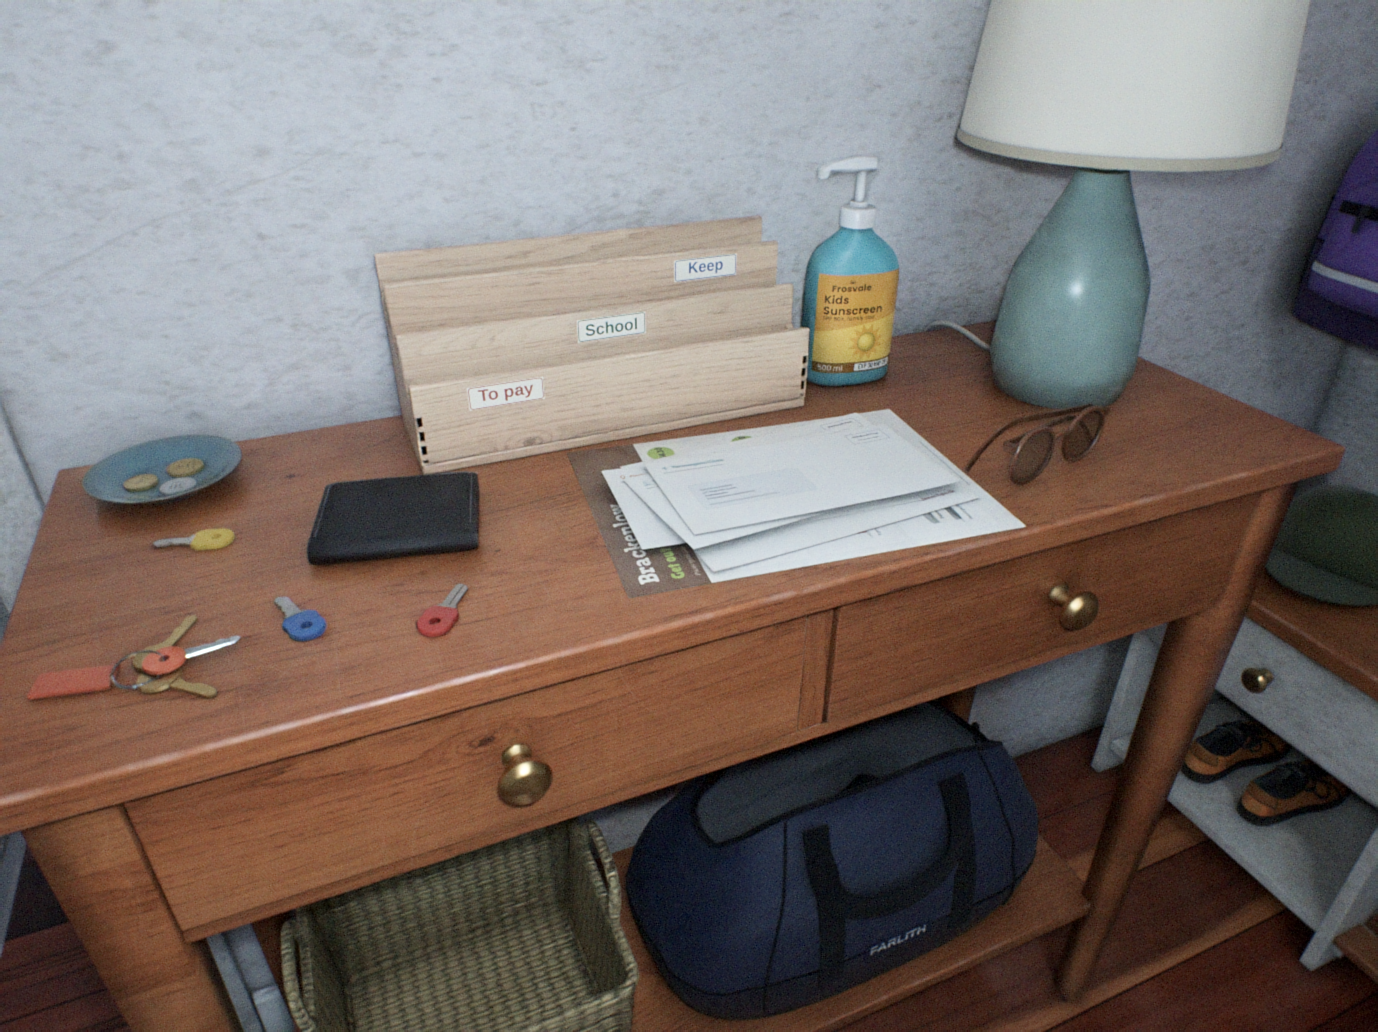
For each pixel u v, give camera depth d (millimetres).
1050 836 1434
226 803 519
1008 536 655
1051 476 729
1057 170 1012
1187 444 780
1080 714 1596
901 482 700
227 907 555
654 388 769
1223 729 1471
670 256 788
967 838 1001
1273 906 1329
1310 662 1151
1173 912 1320
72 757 467
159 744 475
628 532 653
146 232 696
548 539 645
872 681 702
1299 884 1274
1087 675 1543
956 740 1204
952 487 706
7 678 517
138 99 655
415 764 561
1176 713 931
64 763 463
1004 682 1454
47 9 612
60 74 631
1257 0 622
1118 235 773
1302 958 1250
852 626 662
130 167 672
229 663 530
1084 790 1514
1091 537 726
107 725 486
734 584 600
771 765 1167
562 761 610
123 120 657
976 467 742
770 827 938
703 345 769
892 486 695
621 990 847
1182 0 620
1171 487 715
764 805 1206
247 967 1097
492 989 1016
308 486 708
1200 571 816
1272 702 1213
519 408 728
